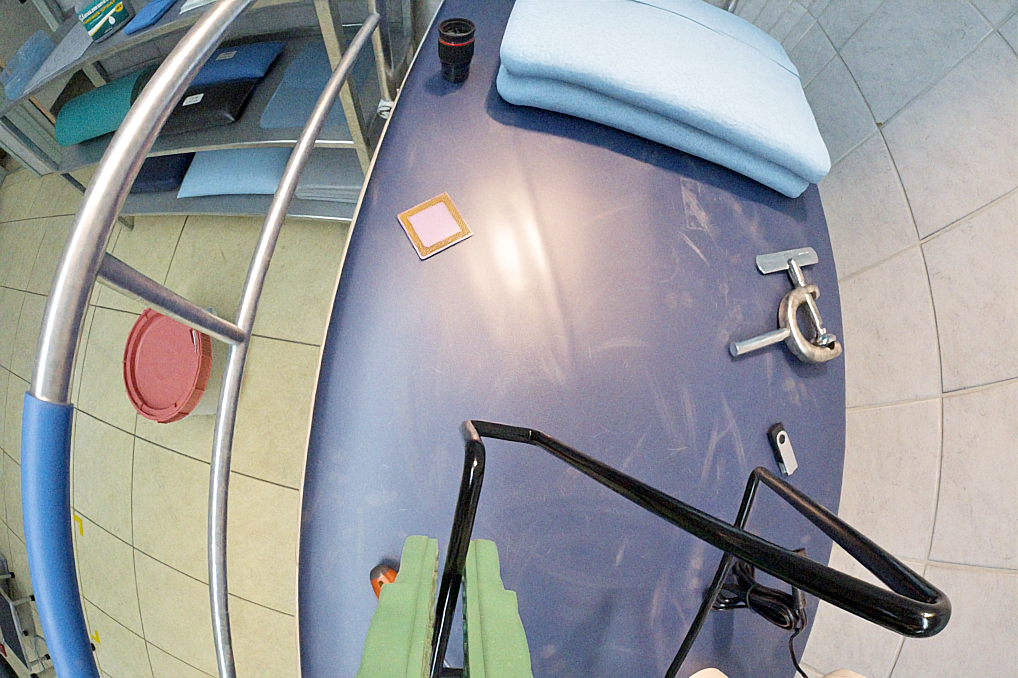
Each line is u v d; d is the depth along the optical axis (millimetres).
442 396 311
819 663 321
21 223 971
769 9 502
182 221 1107
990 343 198
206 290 1075
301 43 733
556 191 357
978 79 135
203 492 952
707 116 316
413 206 340
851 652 277
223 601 205
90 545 807
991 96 125
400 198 341
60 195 1046
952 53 160
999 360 182
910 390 325
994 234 182
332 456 292
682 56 314
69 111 484
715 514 315
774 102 323
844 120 429
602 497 308
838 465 339
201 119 623
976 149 181
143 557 857
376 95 711
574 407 321
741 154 360
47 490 70
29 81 265
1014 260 155
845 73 396
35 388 73
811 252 373
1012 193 141
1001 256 175
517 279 335
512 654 73
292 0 343
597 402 324
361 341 312
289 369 1065
